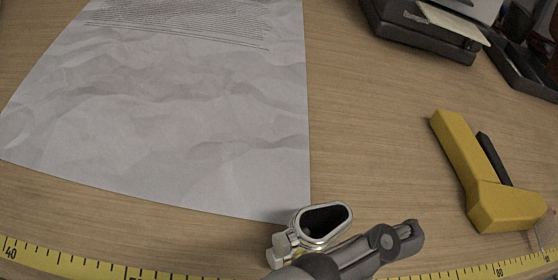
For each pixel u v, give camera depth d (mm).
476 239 249
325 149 286
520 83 458
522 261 238
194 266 199
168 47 338
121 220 208
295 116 304
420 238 116
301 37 398
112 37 335
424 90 383
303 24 421
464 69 456
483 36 379
